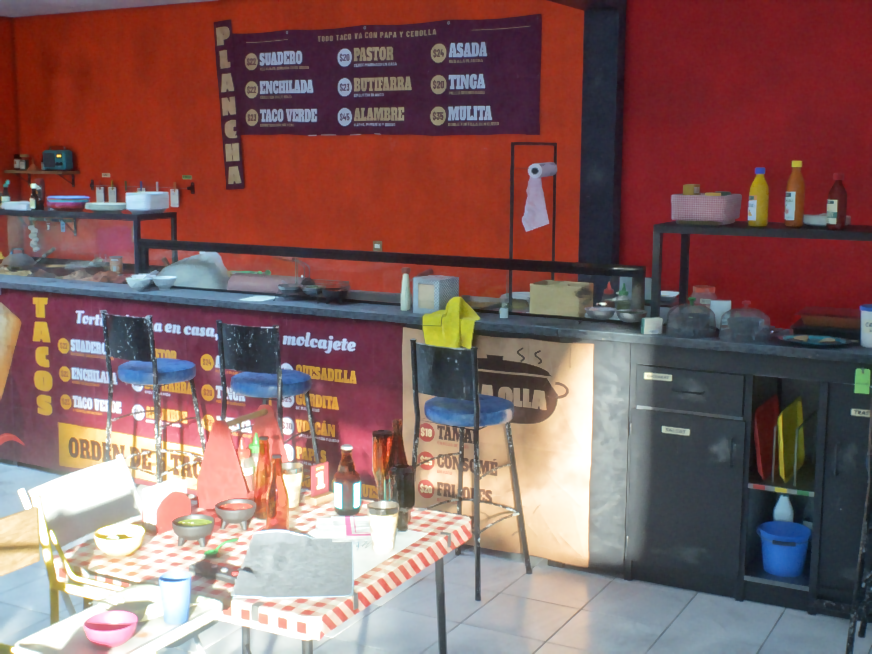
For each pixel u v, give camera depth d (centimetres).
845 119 581.2
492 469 466.3
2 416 644.3
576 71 655.6
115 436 605.9
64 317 612.7
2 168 904.6
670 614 446.7
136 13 831.7
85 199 640.8
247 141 791.0
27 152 912.5
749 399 447.4
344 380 533.3
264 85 776.2
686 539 464.7
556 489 489.7
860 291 587.4
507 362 493.1
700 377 454.0
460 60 694.1
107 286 609.6
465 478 508.9
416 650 414.0
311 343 539.7
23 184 919.7
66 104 882.1
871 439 382.5
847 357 425.0
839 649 416.5
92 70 862.7
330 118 750.2
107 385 604.0
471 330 496.2
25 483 614.9
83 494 342.4
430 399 478.6
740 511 452.9
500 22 676.8
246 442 565.2
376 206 740.4
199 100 809.7
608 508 480.7
